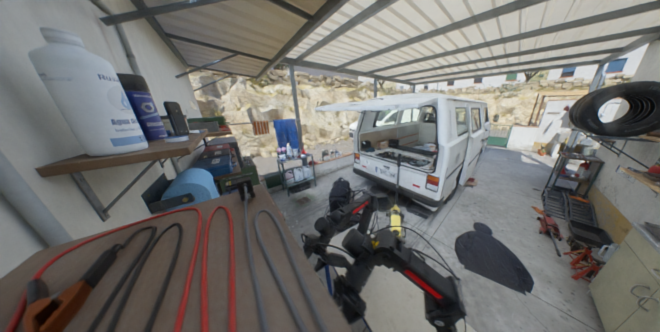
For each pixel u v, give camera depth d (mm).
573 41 2195
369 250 394
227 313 129
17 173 195
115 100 296
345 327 121
